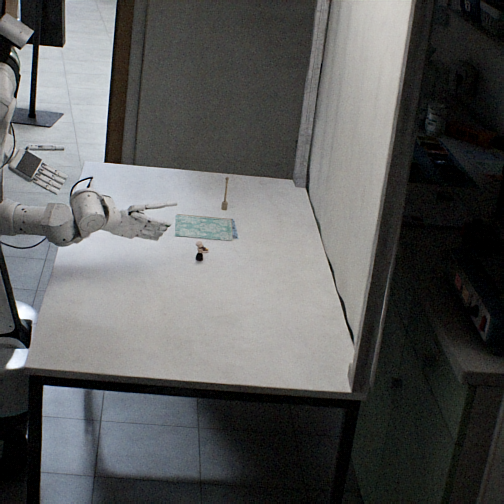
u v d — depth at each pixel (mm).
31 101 6735
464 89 4348
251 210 3522
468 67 4359
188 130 5147
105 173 3699
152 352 2532
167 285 2896
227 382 2441
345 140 3102
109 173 3703
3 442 3126
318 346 2664
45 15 6622
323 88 3591
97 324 2631
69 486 3193
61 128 6642
